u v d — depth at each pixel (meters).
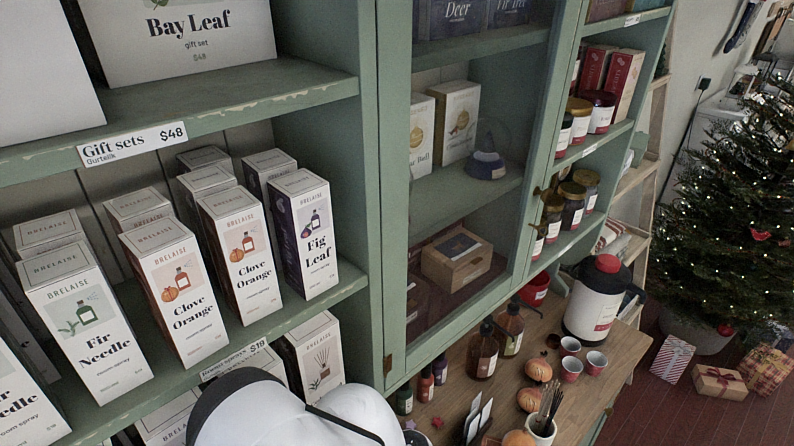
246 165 0.535
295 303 0.547
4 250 0.473
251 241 0.466
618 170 1.199
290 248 0.518
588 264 1.247
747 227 1.900
